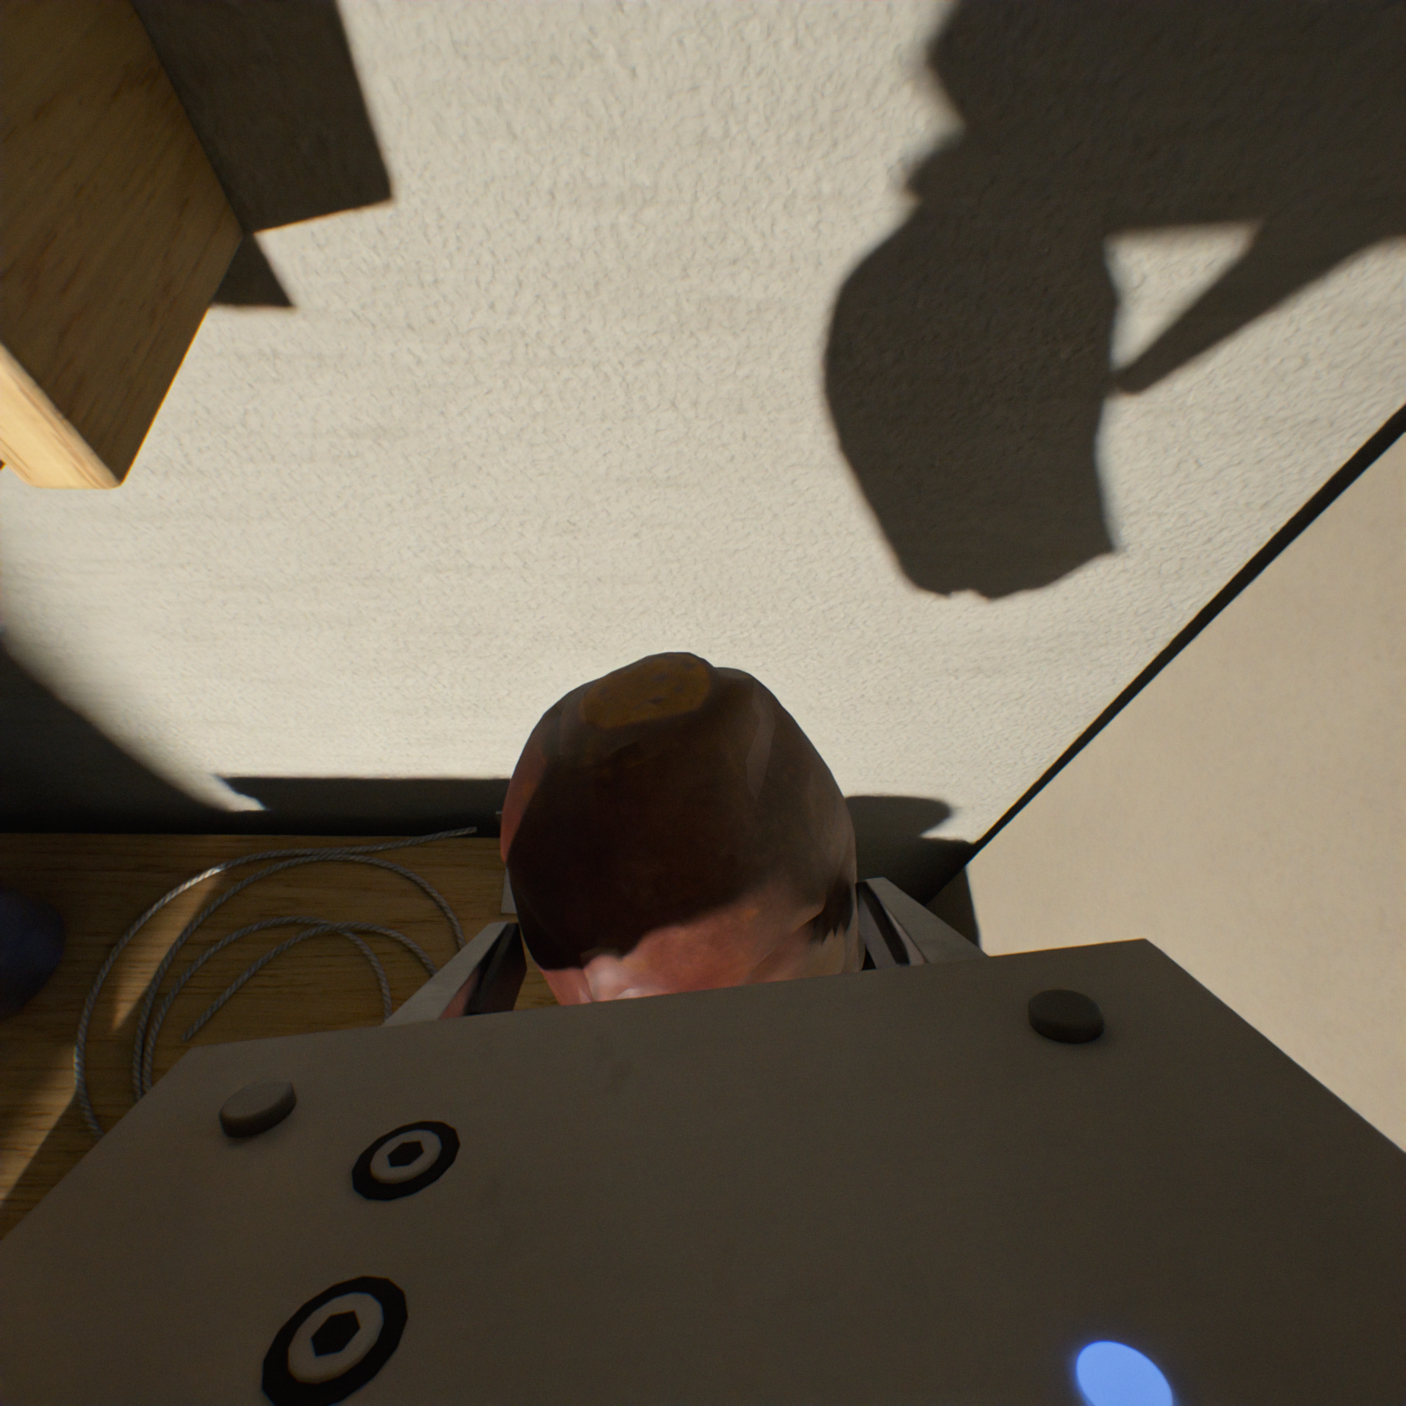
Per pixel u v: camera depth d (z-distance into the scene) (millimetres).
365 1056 80
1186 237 189
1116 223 186
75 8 137
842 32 155
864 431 240
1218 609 317
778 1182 58
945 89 163
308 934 466
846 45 156
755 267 195
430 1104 71
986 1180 56
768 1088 68
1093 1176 55
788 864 129
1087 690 373
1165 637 334
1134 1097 62
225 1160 67
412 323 209
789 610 319
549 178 178
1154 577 299
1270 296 202
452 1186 61
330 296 203
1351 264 195
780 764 134
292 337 213
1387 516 222
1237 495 262
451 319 208
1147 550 286
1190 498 263
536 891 133
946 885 584
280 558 293
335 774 463
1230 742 283
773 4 151
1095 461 249
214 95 165
